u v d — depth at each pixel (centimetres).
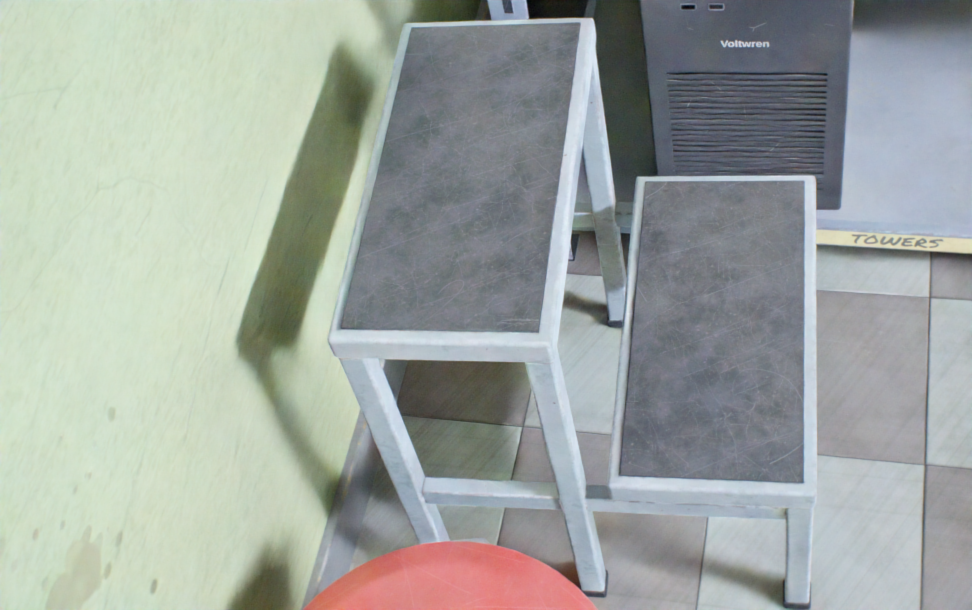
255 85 113.2
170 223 100.7
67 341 88.4
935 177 147.1
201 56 103.6
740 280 125.7
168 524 103.6
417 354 103.6
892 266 151.0
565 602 103.7
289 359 124.1
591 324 153.0
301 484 128.9
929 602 128.3
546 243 105.4
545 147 111.3
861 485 136.4
